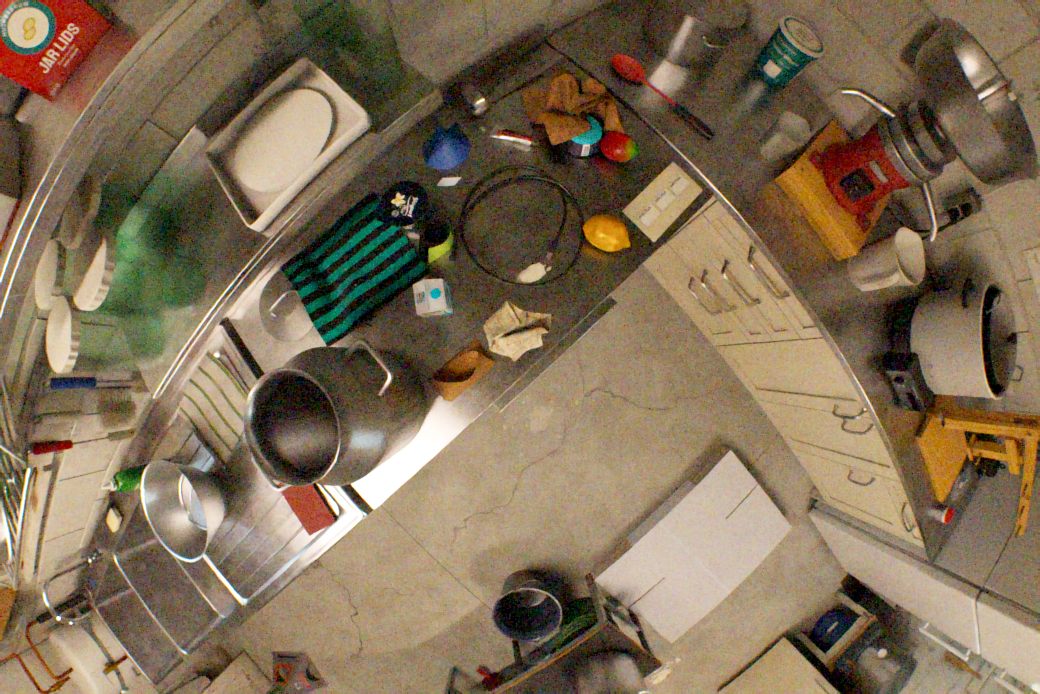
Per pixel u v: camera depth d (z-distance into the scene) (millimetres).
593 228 737
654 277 1700
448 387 743
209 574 1032
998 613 380
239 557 777
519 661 1474
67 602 650
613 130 757
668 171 801
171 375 418
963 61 284
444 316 792
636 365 1686
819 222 755
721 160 795
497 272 795
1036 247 378
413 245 797
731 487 1562
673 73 804
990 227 513
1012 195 393
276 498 784
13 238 112
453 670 1598
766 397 1418
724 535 1553
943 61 254
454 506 1664
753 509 1557
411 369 766
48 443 382
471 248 797
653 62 805
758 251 887
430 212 800
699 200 801
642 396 1681
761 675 1457
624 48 807
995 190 434
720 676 1616
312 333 791
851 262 767
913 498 760
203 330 423
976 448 599
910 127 429
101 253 240
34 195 114
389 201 740
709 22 628
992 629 406
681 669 1622
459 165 804
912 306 722
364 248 794
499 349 781
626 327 1692
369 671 1624
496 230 798
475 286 794
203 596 1023
